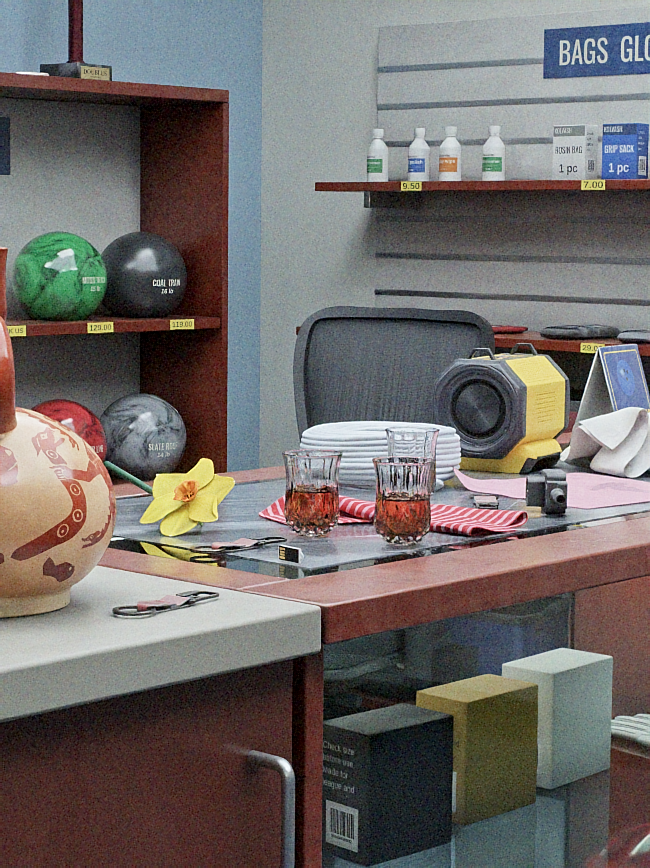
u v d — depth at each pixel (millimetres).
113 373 4915
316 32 5109
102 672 1290
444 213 4836
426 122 4854
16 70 4657
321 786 1486
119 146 4872
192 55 5060
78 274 4490
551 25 4589
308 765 1473
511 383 2184
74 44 4555
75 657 1273
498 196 4724
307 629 1431
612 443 2204
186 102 4736
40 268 4480
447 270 4842
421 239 4890
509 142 4690
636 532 1803
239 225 5229
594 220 4545
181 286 4726
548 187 4352
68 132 4752
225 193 4747
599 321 4557
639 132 4288
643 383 2442
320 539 1740
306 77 5143
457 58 4777
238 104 5192
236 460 5289
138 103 4795
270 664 1438
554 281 4633
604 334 4403
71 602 1443
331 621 1449
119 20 4875
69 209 4772
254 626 1390
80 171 4788
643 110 4440
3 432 1371
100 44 4836
